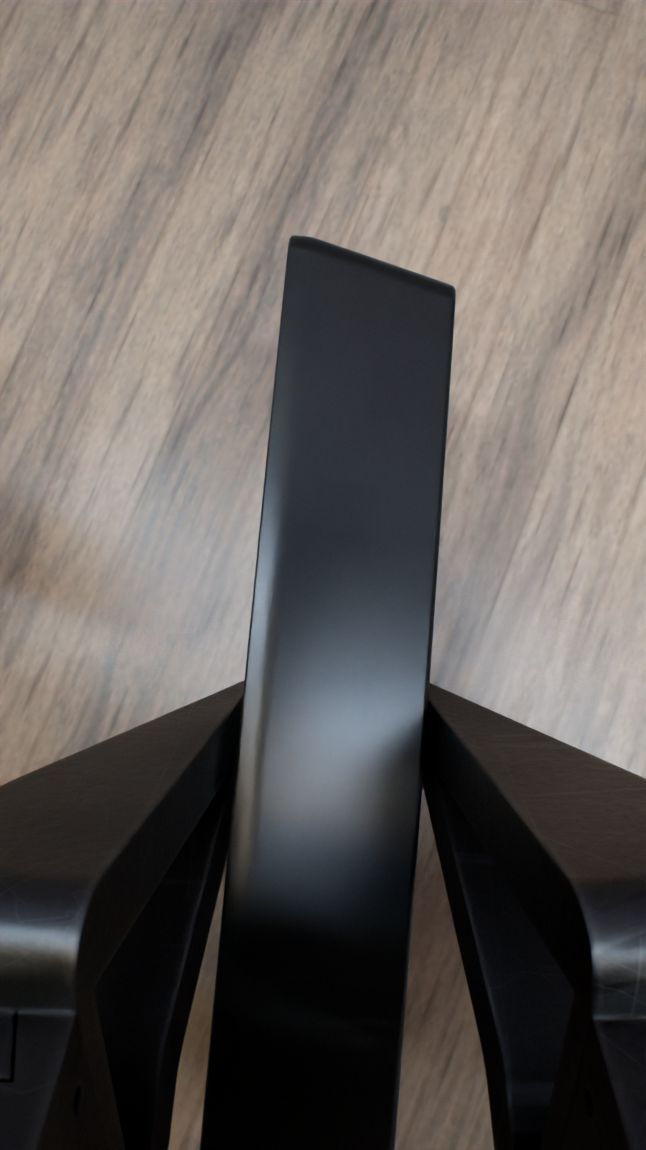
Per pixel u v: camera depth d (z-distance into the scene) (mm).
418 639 125
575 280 192
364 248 196
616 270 192
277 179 200
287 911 118
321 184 199
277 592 123
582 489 185
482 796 99
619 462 185
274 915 117
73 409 195
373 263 132
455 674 181
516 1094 93
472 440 188
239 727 130
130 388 195
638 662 179
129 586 188
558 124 198
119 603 188
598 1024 67
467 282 193
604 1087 64
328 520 125
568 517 184
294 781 120
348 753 122
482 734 111
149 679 185
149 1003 99
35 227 202
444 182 197
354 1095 116
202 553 188
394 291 131
